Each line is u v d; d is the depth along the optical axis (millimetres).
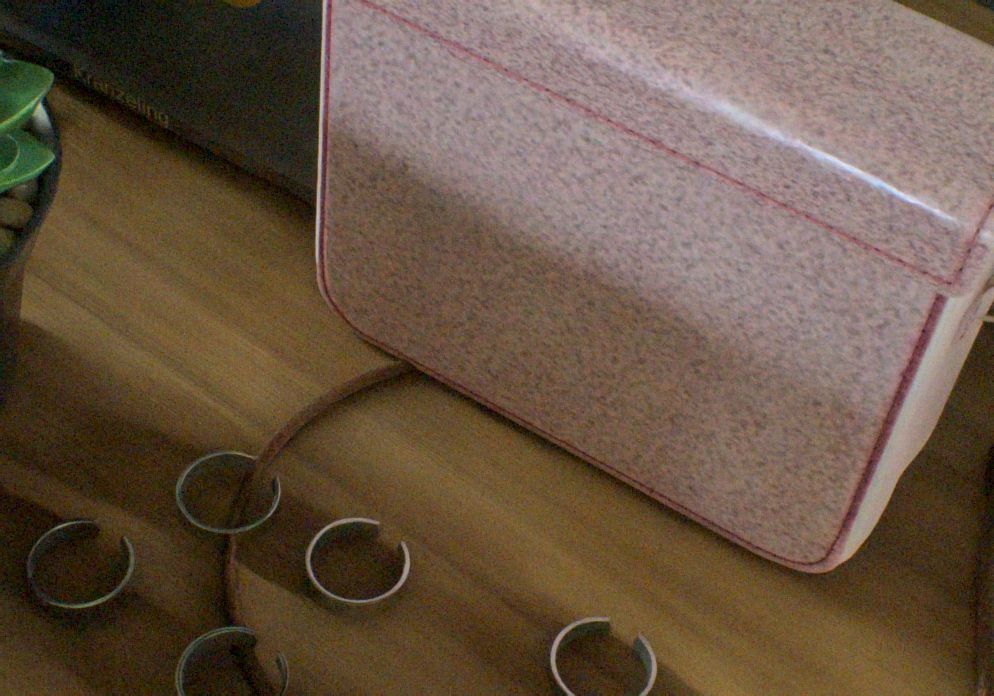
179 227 419
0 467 372
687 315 338
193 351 396
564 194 336
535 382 376
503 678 351
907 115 300
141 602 355
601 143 323
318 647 352
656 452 369
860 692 357
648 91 308
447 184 352
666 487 375
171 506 369
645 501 382
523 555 370
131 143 435
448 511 375
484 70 326
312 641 353
